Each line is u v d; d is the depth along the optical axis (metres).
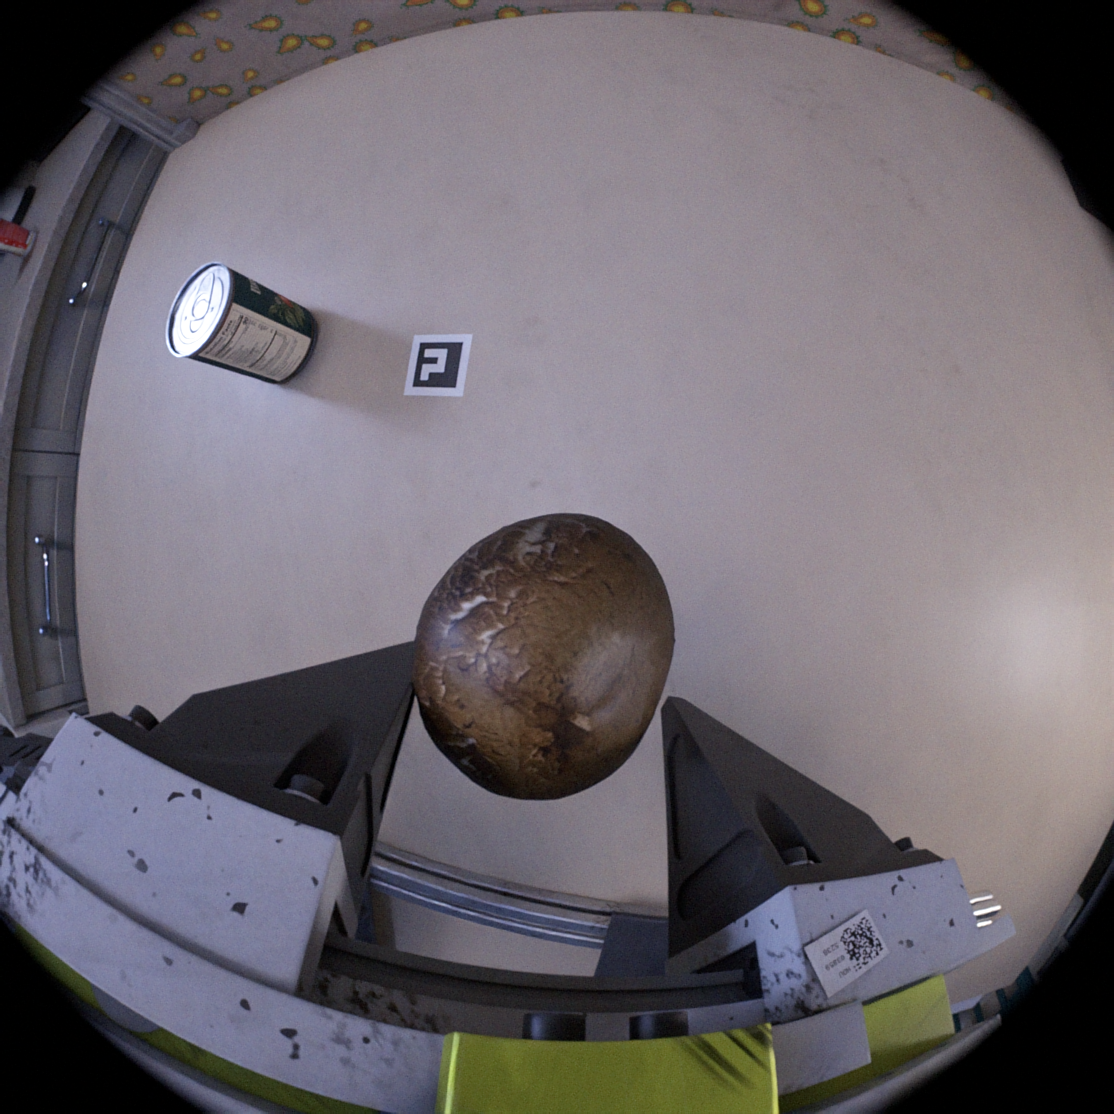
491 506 0.311
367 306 0.323
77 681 0.617
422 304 0.314
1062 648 0.226
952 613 0.252
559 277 0.293
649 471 0.290
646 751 0.300
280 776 0.054
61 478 0.561
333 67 0.323
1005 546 0.239
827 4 0.175
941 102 0.201
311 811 0.050
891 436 0.256
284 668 0.355
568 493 0.301
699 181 0.268
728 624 0.286
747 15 0.228
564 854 0.316
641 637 0.091
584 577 0.087
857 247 0.248
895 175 0.231
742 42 0.241
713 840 0.075
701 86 0.257
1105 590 0.211
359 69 0.317
